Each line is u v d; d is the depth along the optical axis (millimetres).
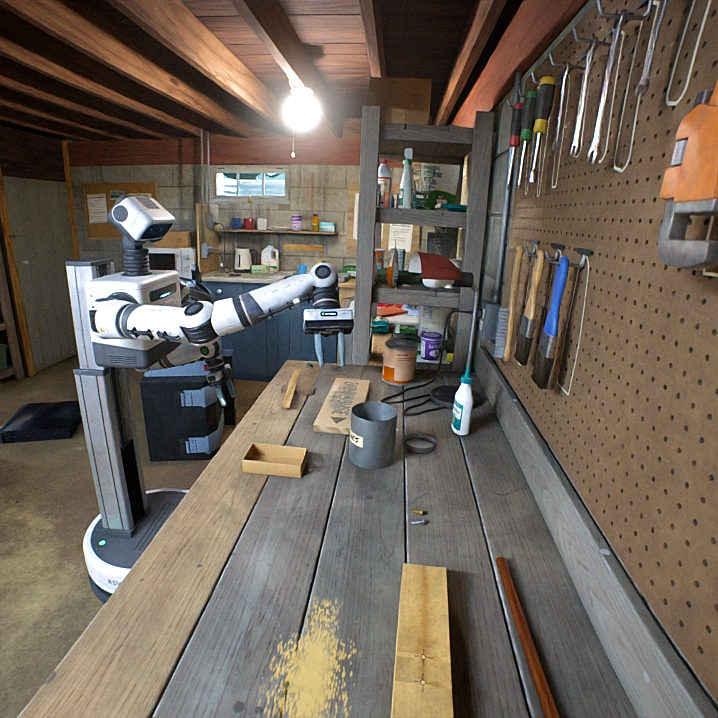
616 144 587
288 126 3452
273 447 967
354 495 851
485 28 1377
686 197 348
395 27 1814
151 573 627
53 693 455
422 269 1128
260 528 745
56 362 4011
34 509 2038
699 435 396
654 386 477
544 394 847
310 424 1136
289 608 585
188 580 621
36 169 3567
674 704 403
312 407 1236
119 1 1288
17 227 3431
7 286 3394
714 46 407
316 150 3733
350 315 1022
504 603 602
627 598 491
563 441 732
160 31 1517
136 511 1691
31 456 2486
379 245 2291
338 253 3987
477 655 522
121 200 1188
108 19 1791
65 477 2312
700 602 376
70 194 4003
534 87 978
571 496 691
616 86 590
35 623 1461
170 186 3944
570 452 698
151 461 2537
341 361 995
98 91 2314
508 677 494
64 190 3919
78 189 4021
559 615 580
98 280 1228
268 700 459
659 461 457
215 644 523
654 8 509
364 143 1507
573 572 638
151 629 536
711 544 369
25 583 1619
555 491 747
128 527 1551
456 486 890
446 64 2233
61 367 3949
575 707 461
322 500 832
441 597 572
